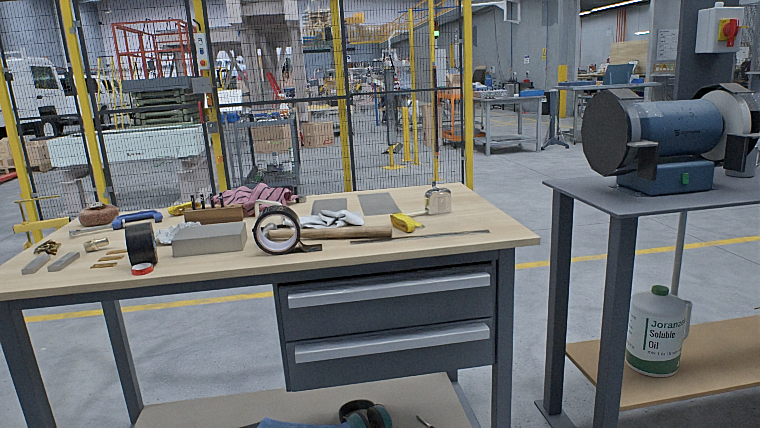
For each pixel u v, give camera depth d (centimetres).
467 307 112.9
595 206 130.5
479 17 1732.1
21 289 95.3
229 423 154.4
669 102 134.1
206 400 166.4
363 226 123.0
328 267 106.9
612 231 128.1
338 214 124.4
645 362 152.9
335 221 127.1
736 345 166.4
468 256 111.0
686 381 149.8
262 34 1205.2
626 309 131.5
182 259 107.1
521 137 746.9
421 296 110.4
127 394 159.6
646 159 127.7
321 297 103.4
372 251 105.3
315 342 109.7
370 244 109.7
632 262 127.8
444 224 120.8
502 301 115.4
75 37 375.0
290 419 155.0
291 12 752.5
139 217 140.1
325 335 109.6
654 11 1136.9
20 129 386.6
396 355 113.5
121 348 155.1
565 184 153.5
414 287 105.9
